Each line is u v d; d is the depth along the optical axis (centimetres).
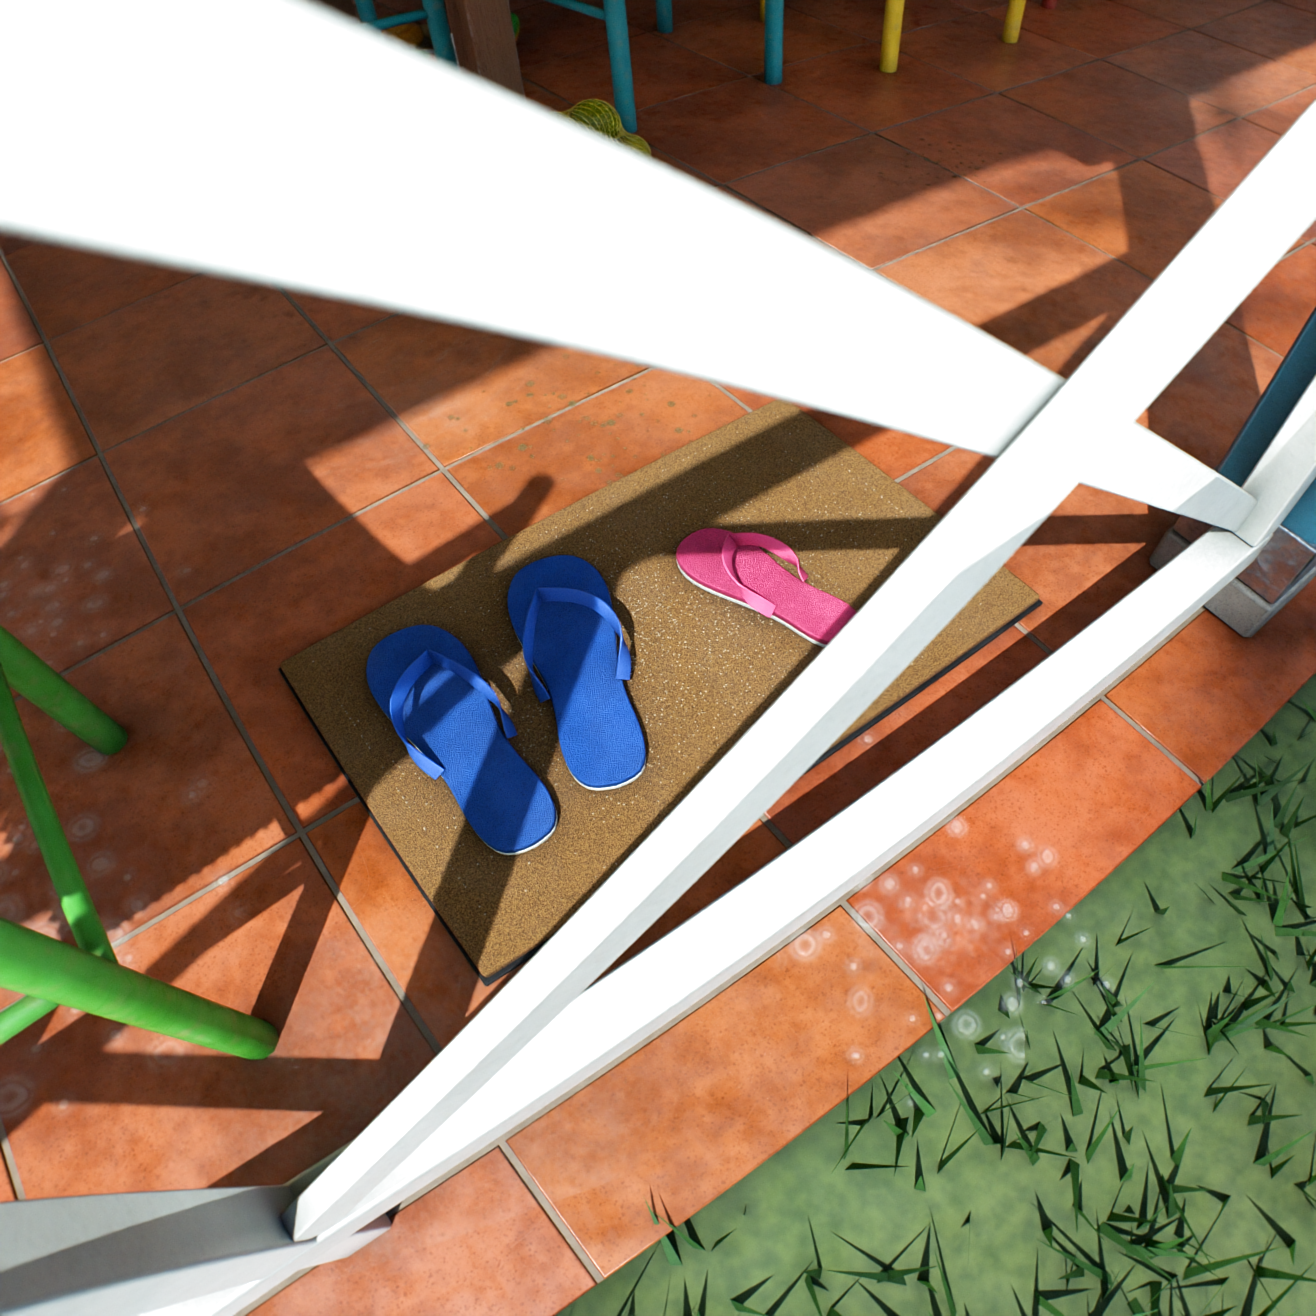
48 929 72.7
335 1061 66.9
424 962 71.5
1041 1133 64.2
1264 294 121.0
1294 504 73.6
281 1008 69.2
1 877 75.4
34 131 8.5
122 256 132.8
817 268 17.9
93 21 8.2
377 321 119.3
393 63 10.2
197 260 10.5
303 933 72.8
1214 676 85.0
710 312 17.0
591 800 77.8
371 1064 66.8
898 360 22.3
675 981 57.2
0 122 8.3
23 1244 28.8
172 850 76.9
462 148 11.6
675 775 78.9
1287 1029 65.7
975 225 130.3
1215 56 169.9
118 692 86.5
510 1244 59.5
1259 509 73.2
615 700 81.6
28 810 57.3
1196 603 74.6
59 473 105.1
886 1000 69.2
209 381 113.5
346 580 93.8
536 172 12.6
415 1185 52.0
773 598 87.6
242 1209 43.3
